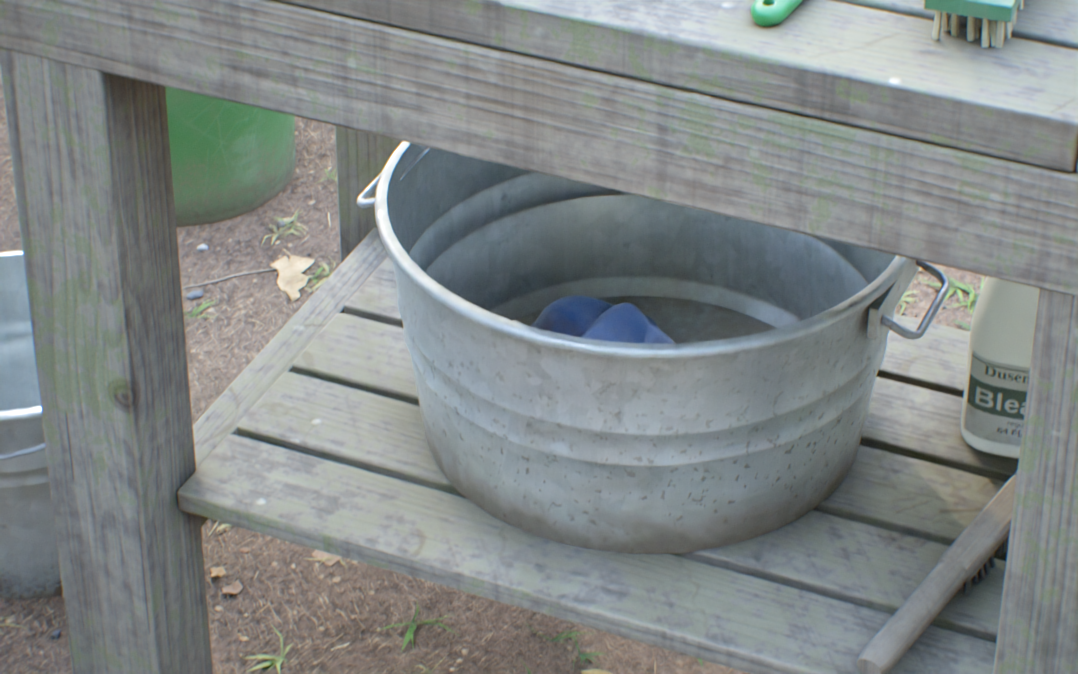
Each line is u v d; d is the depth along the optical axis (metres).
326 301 2.604
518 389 2.190
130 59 2.044
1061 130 1.769
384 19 1.934
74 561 2.355
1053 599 1.965
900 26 1.862
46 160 2.130
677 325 2.522
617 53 1.872
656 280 2.561
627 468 2.207
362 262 2.658
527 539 2.286
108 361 2.215
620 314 2.454
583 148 1.923
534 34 1.891
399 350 2.503
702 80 1.856
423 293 2.214
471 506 2.321
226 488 2.338
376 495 2.332
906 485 2.349
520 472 2.251
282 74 1.995
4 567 2.630
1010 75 1.809
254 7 1.973
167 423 2.294
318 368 2.480
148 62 2.038
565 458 2.214
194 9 1.996
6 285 2.722
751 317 2.533
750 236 2.517
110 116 2.092
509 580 2.244
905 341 2.521
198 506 2.333
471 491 2.315
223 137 3.141
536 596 2.232
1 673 2.572
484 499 2.305
